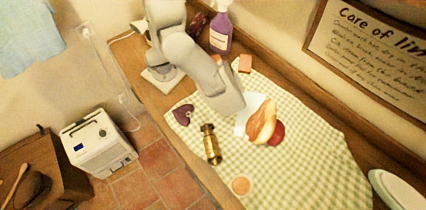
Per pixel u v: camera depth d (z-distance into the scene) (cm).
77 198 91.1
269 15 76.8
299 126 59.1
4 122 85.8
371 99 48.6
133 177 114.1
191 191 105.0
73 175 94.6
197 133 63.1
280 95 70.3
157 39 44.0
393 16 38.4
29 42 56.6
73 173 96.3
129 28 109.9
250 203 43.2
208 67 44.2
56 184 77.7
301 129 58.1
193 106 69.6
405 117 42.1
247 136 59.1
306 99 66.9
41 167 83.6
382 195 42.0
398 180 41.9
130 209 97.3
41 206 71.8
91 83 111.2
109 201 100.8
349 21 48.6
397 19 37.4
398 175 45.4
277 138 51.6
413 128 43.2
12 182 78.9
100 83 115.3
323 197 42.4
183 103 72.6
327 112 60.7
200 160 55.6
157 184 110.0
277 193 44.1
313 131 56.4
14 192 76.2
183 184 109.2
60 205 84.8
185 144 60.4
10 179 79.8
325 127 56.4
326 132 55.0
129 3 102.8
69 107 109.1
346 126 55.0
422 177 44.4
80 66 101.7
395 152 46.0
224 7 77.0
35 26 56.8
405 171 46.0
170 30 41.7
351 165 45.2
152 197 102.9
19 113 89.5
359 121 50.9
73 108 111.4
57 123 108.8
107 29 101.9
